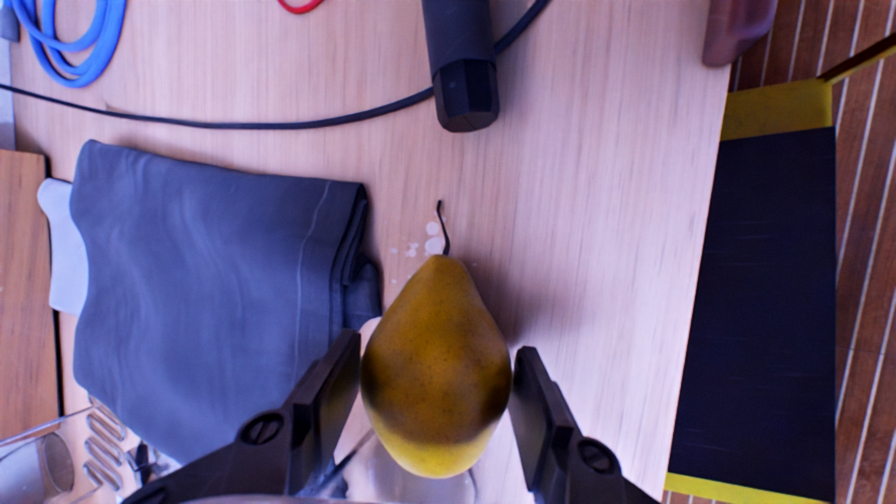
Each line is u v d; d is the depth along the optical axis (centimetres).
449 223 14.8
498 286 14.1
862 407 73.4
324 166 17.2
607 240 12.4
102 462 28.3
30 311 28.1
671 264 11.7
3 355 27.2
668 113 11.4
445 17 11.1
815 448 58.0
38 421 29.2
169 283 20.2
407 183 15.4
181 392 19.3
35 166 27.4
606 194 12.3
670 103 11.3
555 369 13.5
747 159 58.7
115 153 20.3
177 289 20.1
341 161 16.8
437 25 11.4
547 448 8.3
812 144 55.4
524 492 14.3
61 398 30.9
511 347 14.1
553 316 13.3
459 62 11.2
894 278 70.0
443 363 9.3
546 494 8.1
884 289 70.7
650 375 12.2
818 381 57.2
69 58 26.1
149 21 21.9
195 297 19.6
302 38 17.2
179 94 21.3
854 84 70.2
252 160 19.2
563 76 12.6
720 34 9.5
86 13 24.7
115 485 27.9
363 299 16.2
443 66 11.5
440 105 12.1
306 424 7.9
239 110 19.3
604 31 11.9
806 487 58.9
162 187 18.7
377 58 15.6
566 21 12.4
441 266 12.0
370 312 16.2
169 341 20.1
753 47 76.0
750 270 59.7
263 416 7.6
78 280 27.3
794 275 57.4
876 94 69.1
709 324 62.6
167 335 20.3
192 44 20.4
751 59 76.3
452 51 11.2
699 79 11.0
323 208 16.0
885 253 70.3
